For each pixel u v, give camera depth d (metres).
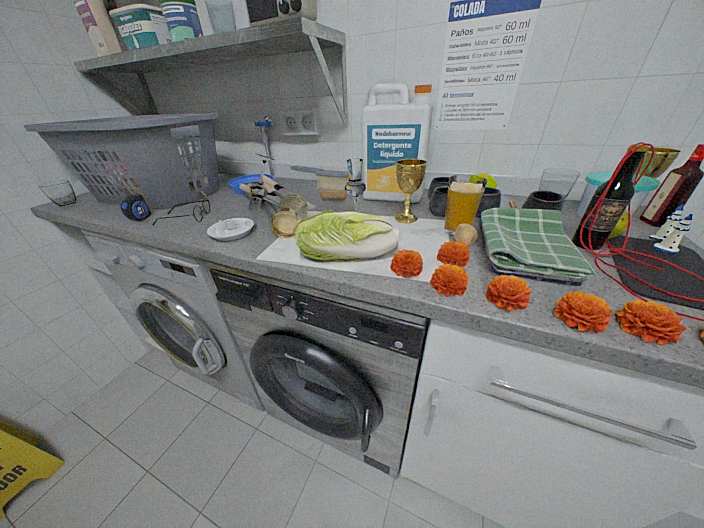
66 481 1.006
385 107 0.703
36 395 1.114
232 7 0.903
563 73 0.662
